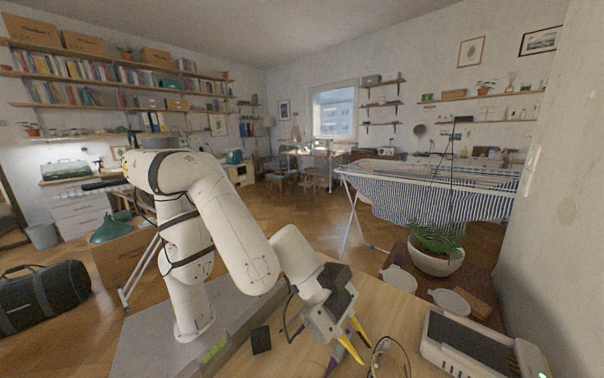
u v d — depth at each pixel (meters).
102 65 2.442
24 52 2.002
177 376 0.308
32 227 2.105
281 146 4.721
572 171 0.413
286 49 3.552
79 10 2.210
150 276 1.628
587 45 0.435
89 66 2.359
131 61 2.633
